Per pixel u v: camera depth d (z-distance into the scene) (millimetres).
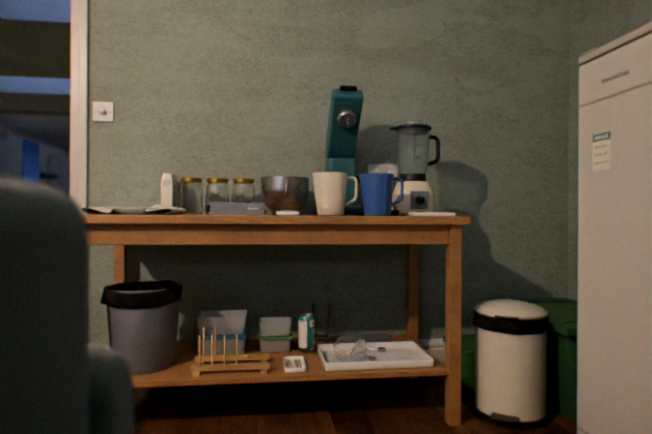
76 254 393
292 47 2194
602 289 1292
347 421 1730
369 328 2241
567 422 1732
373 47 2243
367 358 1767
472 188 2307
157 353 1653
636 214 1175
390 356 1847
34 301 321
